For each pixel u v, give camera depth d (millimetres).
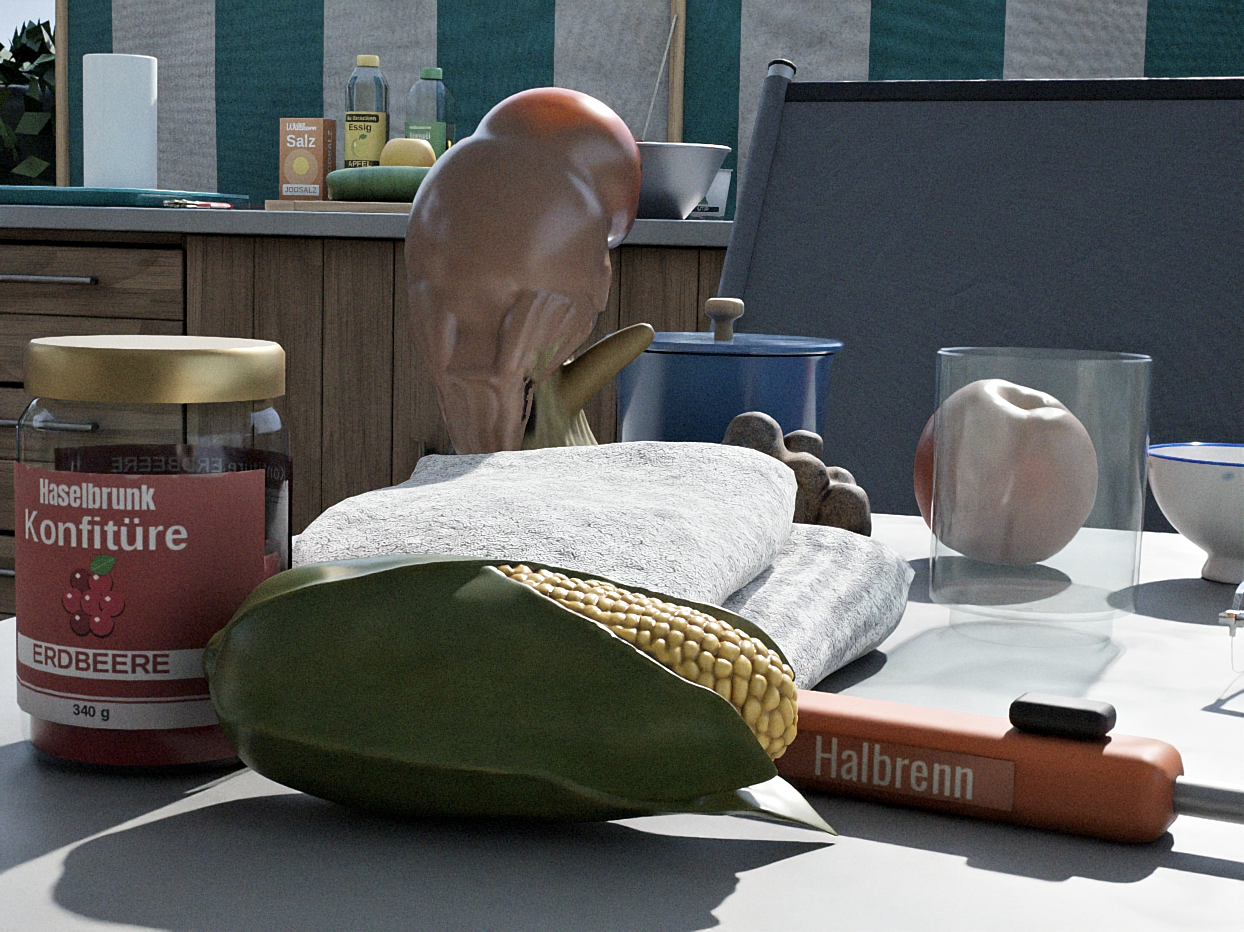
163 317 2541
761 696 441
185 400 484
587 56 3092
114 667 486
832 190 1581
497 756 439
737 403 854
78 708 489
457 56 3155
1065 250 1488
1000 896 421
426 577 454
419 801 449
